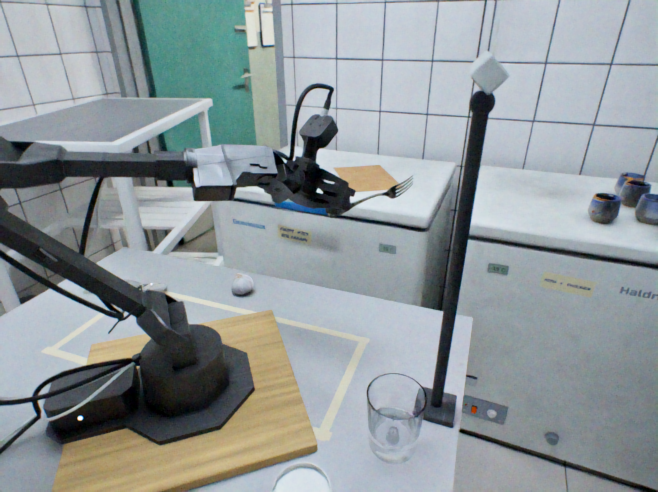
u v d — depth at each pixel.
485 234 1.190
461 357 0.789
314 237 1.422
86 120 1.681
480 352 1.367
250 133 3.316
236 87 3.064
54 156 0.467
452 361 0.780
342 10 1.703
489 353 1.355
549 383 1.319
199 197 0.547
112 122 1.648
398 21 1.643
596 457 1.370
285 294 0.976
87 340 0.834
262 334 0.823
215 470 0.571
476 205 1.297
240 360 0.746
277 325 0.874
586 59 1.474
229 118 3.063
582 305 1.176
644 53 1.410
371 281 1.410
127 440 0.613
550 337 1.253
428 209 1.270
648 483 1.338
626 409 1.259
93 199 0.560
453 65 1.636
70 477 0.564
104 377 0.650
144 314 0.588
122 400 0.625
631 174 1.352
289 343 0.824
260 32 3.490
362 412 0.677
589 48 1.458
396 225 1.303
